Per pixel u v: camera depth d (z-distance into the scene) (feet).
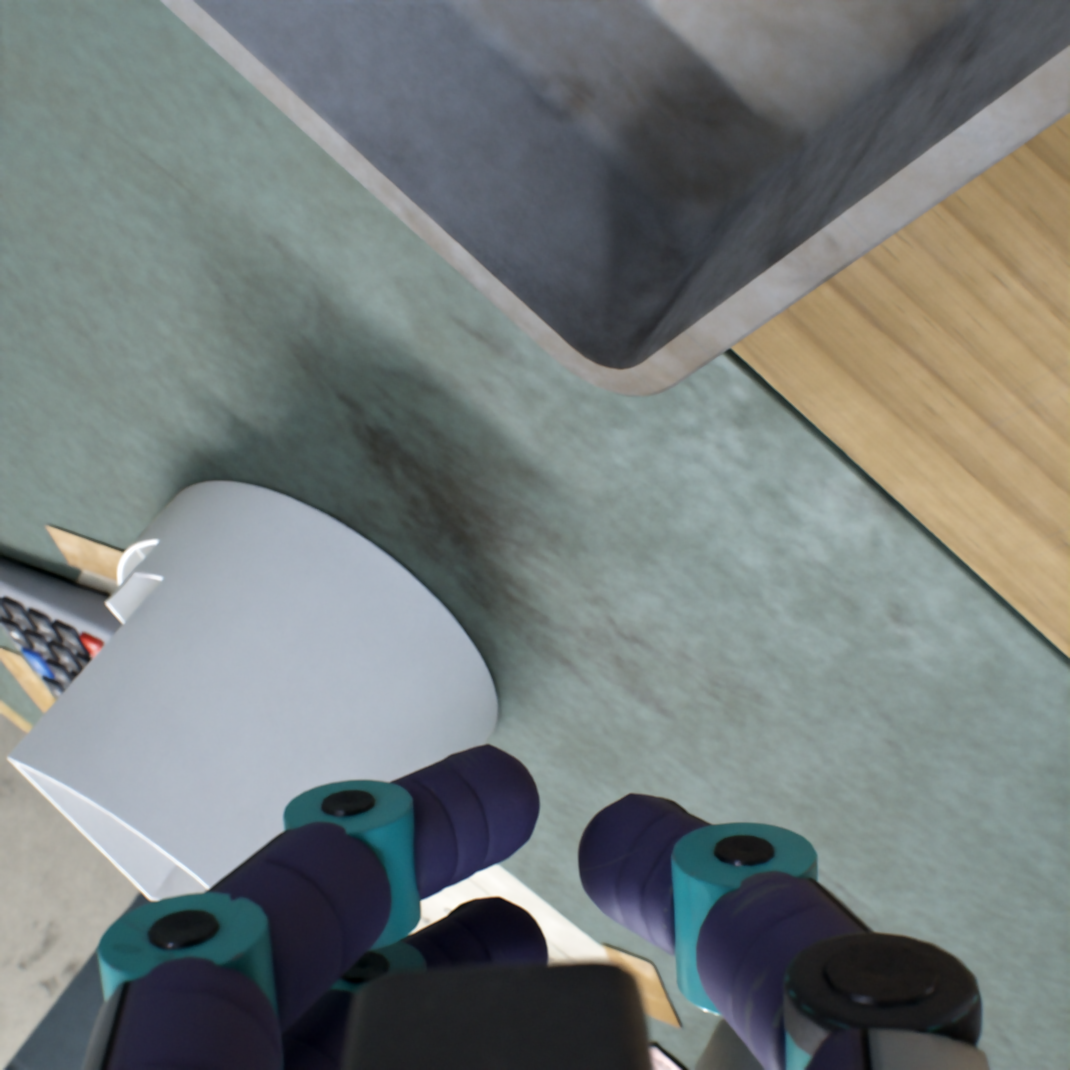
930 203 0.744
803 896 0.500
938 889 1.516
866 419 1.089
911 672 1.279
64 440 1.802
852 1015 0.430
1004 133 0.694
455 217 0.946
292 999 0.454
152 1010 0.399
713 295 0.883
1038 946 1.496
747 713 1.460
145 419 1.658
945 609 1.197
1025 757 1.284
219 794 1.432
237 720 1.465
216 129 1.230
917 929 1.598
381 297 1.280
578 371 0.975
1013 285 0.939
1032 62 0.667
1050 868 1.386
